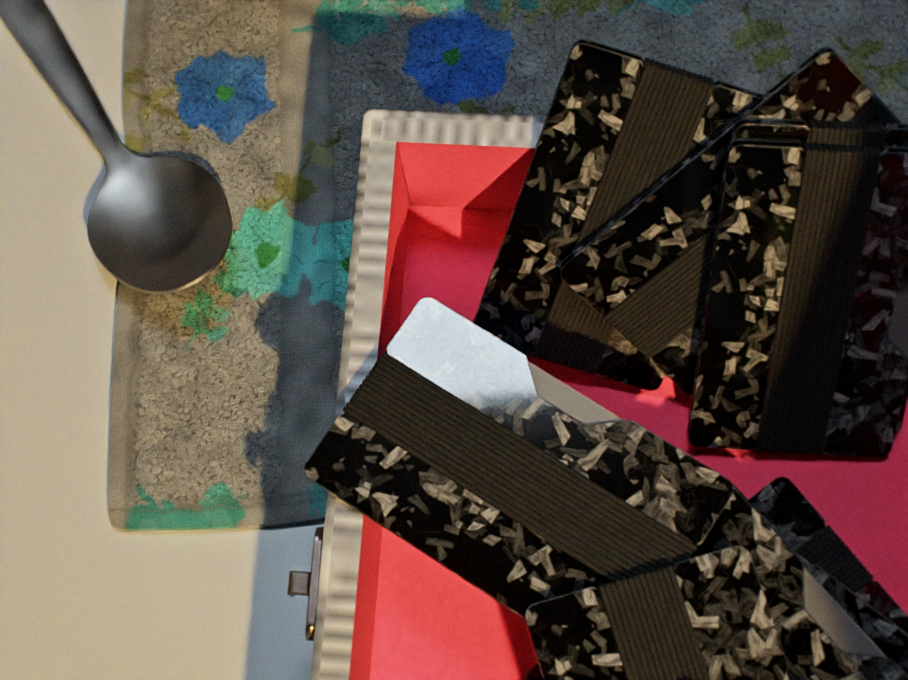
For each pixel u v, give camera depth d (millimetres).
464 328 388
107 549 442
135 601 437
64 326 464
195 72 484
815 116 385
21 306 467
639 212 401
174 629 434
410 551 427
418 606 423
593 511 373
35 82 490
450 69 480
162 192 470
